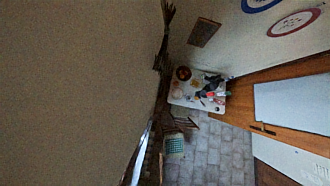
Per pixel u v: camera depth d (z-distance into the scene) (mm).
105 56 93
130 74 169
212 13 538
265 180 1585
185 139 1760
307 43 597
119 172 254
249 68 1039
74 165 85
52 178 67
